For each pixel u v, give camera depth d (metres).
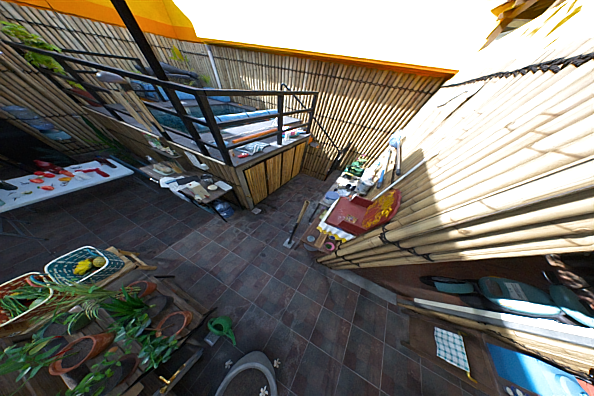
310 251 1.936
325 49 2.169
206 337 1.336
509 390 0.837
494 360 0.930
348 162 3.844
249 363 1.038
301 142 2.663
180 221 2.228
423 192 0.669
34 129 2.588
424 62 1.842
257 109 3.633
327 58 2.399
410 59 1.874
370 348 1.429
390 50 1.892
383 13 1.847
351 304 1.692
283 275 1.834
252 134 2.318
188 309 1.229
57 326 0.822
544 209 0.321
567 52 0.462
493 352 0.952
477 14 1.582
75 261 1.302
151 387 0.988
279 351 1.332
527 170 0.338
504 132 0.477
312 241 1.492
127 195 2.475
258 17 2.426
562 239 0.356
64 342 1.208
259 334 1.399
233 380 0.999
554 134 0.335
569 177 0.269
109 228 1.996
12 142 2.235
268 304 1.587
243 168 1.708
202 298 1.551
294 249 2.082
